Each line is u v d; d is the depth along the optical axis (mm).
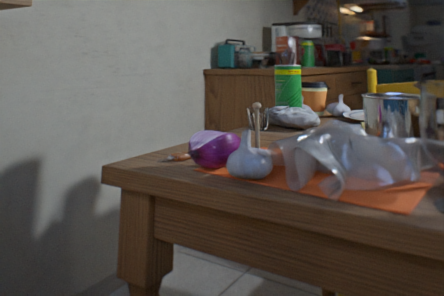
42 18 1146
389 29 5509
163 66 1556
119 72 1365
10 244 1001
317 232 387
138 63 1445
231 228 466
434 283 355
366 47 3384
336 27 3501
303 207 398
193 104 1687
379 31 4529
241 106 1652
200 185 465
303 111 860
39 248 1062
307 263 415
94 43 1290
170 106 1563
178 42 1650
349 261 394
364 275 385
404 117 566
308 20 2940
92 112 1253
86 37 1267
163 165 553
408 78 2744
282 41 1877
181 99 1624
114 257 1260
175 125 1575
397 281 370
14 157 1034
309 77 1709
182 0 1705
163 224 517
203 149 509
